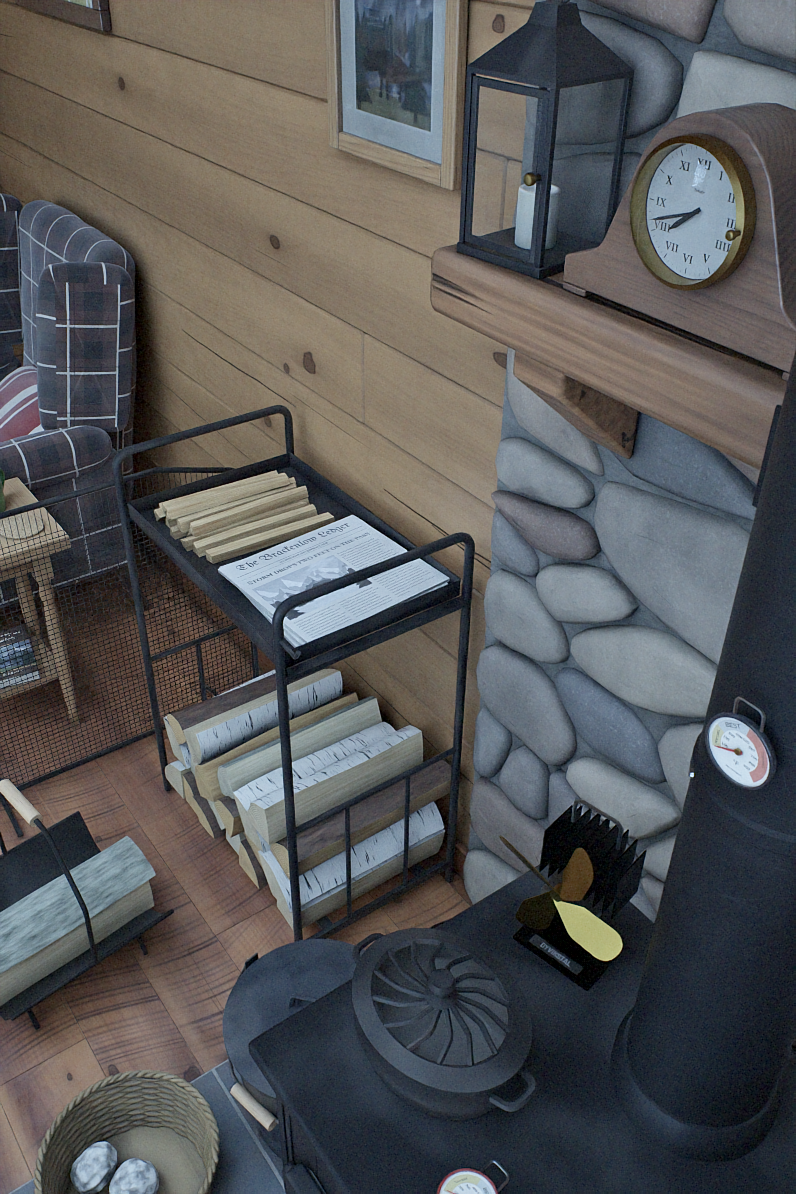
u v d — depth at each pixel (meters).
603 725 1.647
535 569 1.683
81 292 2.499
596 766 1.708
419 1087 1.050
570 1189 1.041
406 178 1.679
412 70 1.564
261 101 1.953
